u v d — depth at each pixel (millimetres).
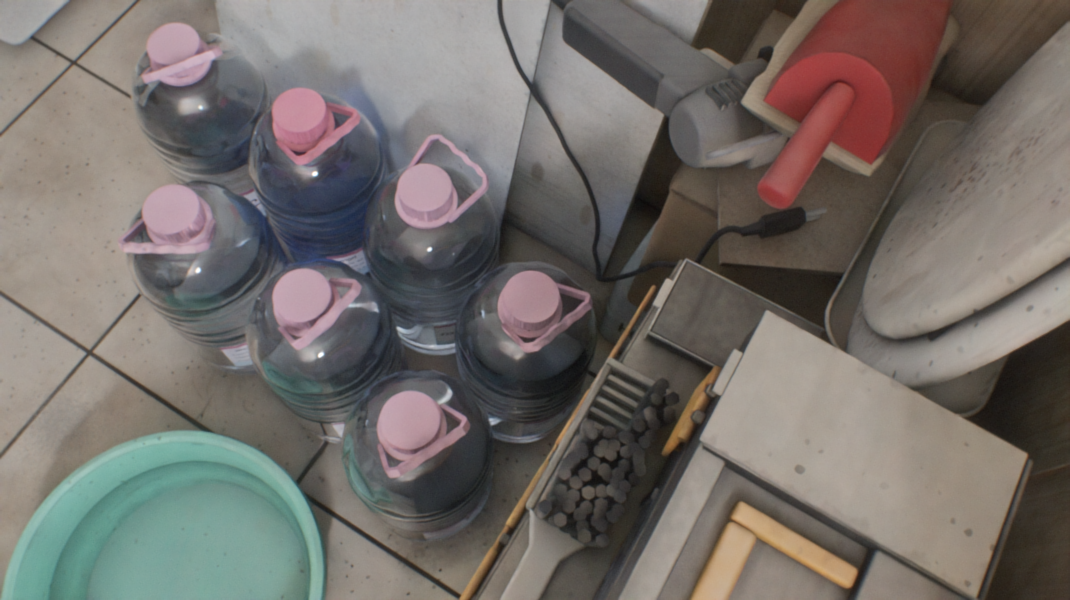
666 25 788
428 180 871
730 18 867
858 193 727
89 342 1118
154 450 952
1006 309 436
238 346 1002
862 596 425
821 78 571
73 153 1217
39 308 1130
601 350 1164
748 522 437
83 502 947
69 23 1298
